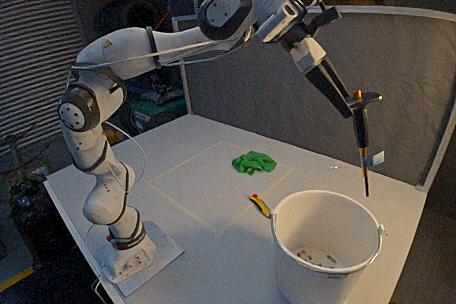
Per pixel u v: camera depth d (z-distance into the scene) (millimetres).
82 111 533
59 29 3424
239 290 826
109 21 3225
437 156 1015
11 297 1537
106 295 1569
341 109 452
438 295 1306
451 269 1432
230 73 1743
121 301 820
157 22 3328
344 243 831
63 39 3517
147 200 1281
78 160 680
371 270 828
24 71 3295
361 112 465
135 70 534
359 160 1348
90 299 1545
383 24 976
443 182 1759
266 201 1195
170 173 1477
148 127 2589
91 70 511
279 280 777
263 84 1585
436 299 1288
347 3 1712
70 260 1833
